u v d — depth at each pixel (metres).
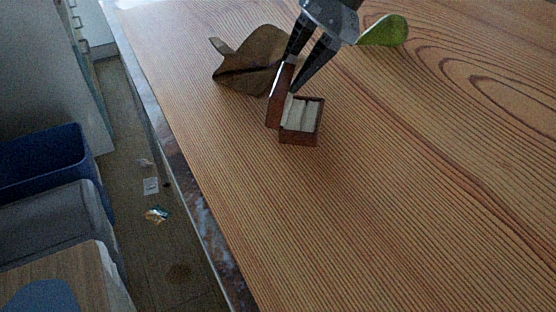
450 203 0.462
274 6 0.881
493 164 0.507
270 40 0.698
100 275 0.449
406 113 0.588
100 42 2.296
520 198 0.465
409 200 0.467
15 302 0.418
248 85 0.638
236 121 0.583
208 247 0.429
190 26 0.818
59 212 1.021
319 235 0.434
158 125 0.585
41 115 1.502
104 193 1.394
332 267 0.405
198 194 0.485
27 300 0.420
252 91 0.631
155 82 0.666
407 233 0.433
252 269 0.406
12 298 0.422
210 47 0.749
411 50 0.725
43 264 0.459
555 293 0.378
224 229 0.443
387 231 0.436
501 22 0.802
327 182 0.491
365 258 0.412
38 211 1.020
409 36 0.765
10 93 1.398
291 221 0.449
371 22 0.812
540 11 0.837
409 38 0.759
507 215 0.448
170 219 1.471
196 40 0.772
